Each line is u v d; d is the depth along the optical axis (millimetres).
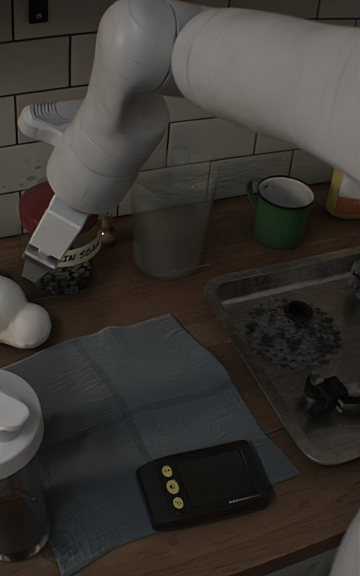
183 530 719
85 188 593
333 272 1040
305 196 1095
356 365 911
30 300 964
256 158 1148
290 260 1072
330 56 297
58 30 883
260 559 698
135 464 777
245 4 961
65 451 782
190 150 1088
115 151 554
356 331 960
